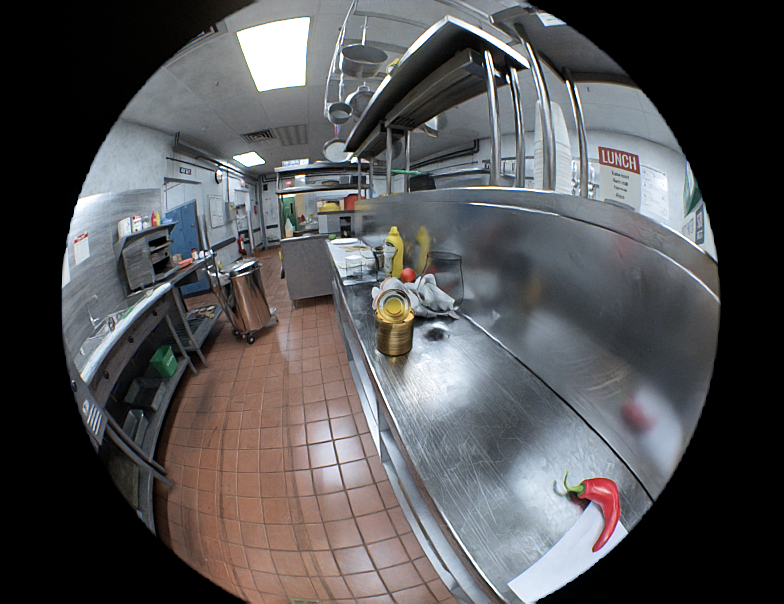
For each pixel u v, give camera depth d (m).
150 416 0.530
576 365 0.232
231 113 1.173
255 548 0.273
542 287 0.292
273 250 6.152
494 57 0.209
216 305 1.899
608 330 0.176
